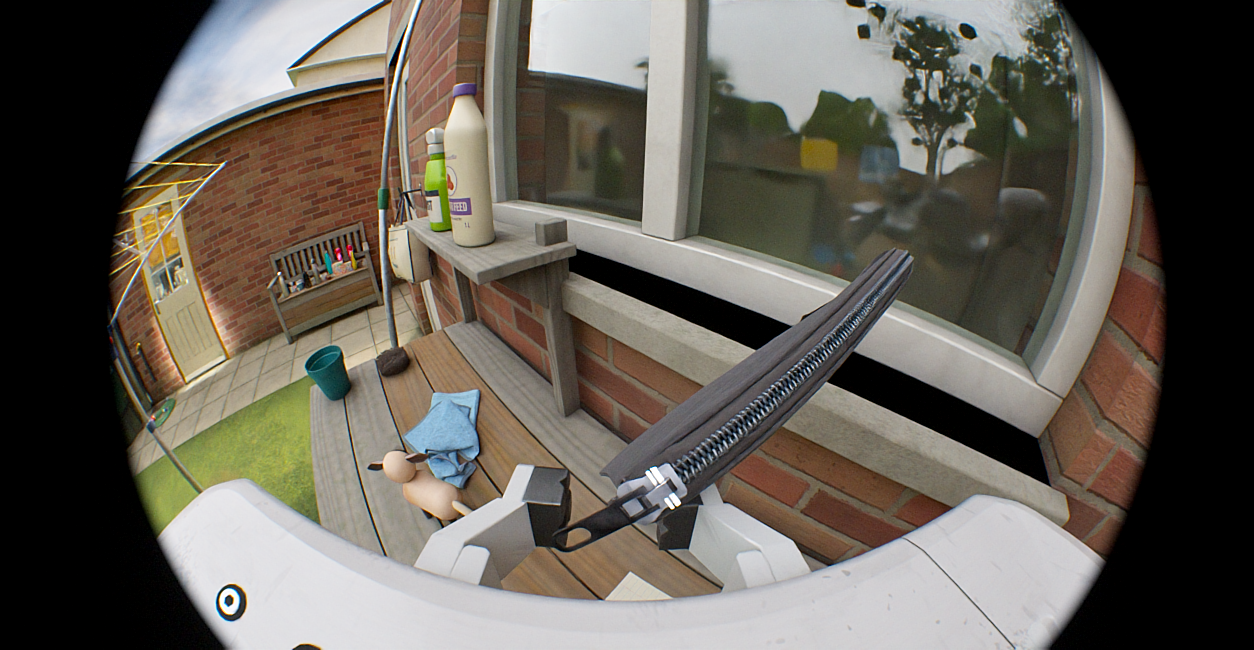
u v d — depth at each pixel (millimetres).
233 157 1019
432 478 336
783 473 339
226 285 1351
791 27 1073
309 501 840
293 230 1921
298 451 1054
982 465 149
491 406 580
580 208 1415
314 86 1417
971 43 484
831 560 319
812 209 1460
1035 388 148
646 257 481
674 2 278
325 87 1478
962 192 872
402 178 1634
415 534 320
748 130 1517
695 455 59
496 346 762
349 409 502
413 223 606
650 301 406
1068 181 116
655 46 327
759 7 1108
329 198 2151
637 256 492
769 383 71
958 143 795
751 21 1183
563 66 1029
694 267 428
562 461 484
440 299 1290
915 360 260
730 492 417
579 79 1111
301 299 1935
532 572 312
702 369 328
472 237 400
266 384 1396
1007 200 644
